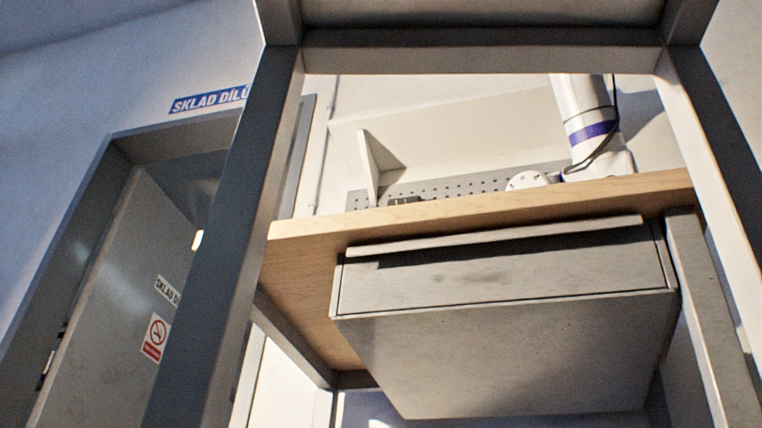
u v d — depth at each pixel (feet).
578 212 2.667
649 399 3.631
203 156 11.219
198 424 1.108
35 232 7.157
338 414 4.505
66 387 6.494
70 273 6.950
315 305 3.567
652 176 2.568
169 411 1.126
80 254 7.151
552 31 1.890
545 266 2.657
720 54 5.803
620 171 3.354
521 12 1.877
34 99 9.600
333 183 6.186
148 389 7.992
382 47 1.879
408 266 2.872
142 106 8.338
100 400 7.025
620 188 2.576
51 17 10.533
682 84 1.685
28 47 11.128
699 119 1.587
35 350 6.288
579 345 2.883
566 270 2.614
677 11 1.715
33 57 10.790
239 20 9.185
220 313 1.262
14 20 10.630
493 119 5.410
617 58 1.861
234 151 1.585
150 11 10.371
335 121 5.570
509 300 2.605
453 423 4.213
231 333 1.275
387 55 1.900
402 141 5.708
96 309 7.134
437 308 2.674
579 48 1.839
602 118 3.424
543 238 2.756
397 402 3.729
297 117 7.431
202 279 1.321
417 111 5.375
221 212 1.447
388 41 1.894
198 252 1.370
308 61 1.937
